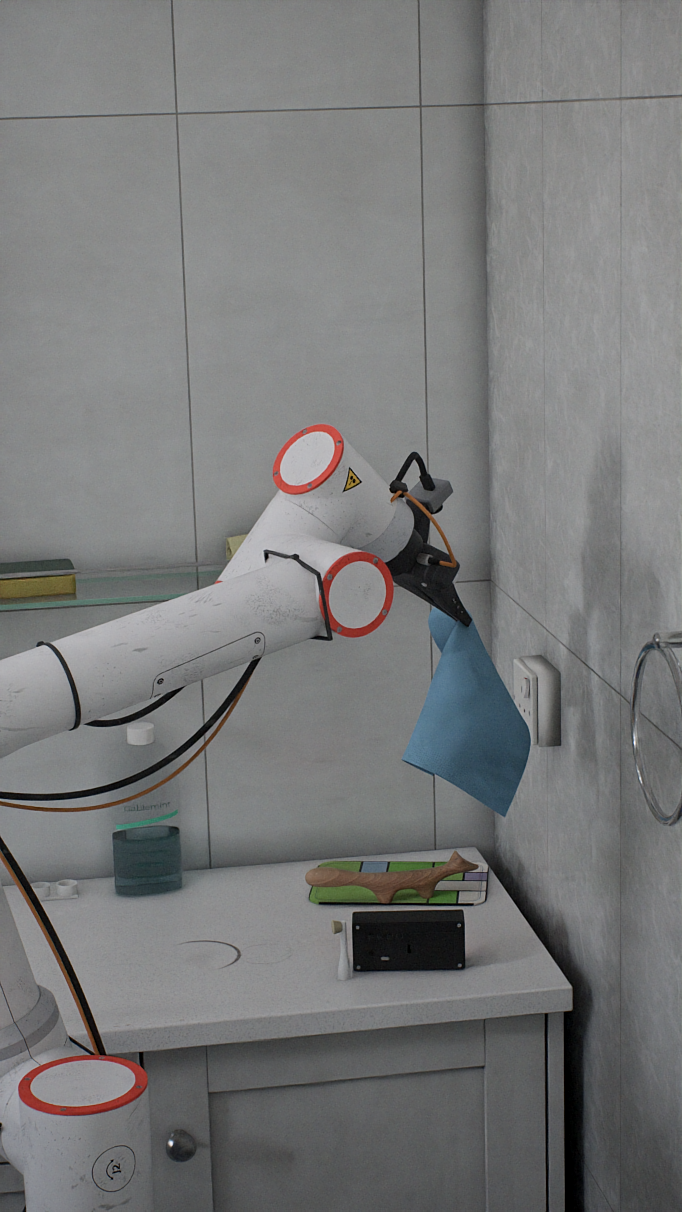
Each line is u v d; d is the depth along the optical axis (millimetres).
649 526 2063
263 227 2612
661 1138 2155
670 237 1943
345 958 2400
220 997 2367
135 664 1828
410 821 2810
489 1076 2420
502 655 2718
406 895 2649
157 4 2535
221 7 2548
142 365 2624
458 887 2671
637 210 2036
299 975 2421
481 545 2745
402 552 2123
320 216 2620
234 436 2662
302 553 1956
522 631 2603
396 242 2643
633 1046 2235
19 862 2735
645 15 1973
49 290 2587
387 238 2640
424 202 2638
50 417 2620
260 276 2624
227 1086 2370
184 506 2671
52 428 2623
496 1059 2417
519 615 2613
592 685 2303
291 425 2671
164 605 1874
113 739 2721
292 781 2772
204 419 2651
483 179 2643
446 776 2231
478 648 2255
